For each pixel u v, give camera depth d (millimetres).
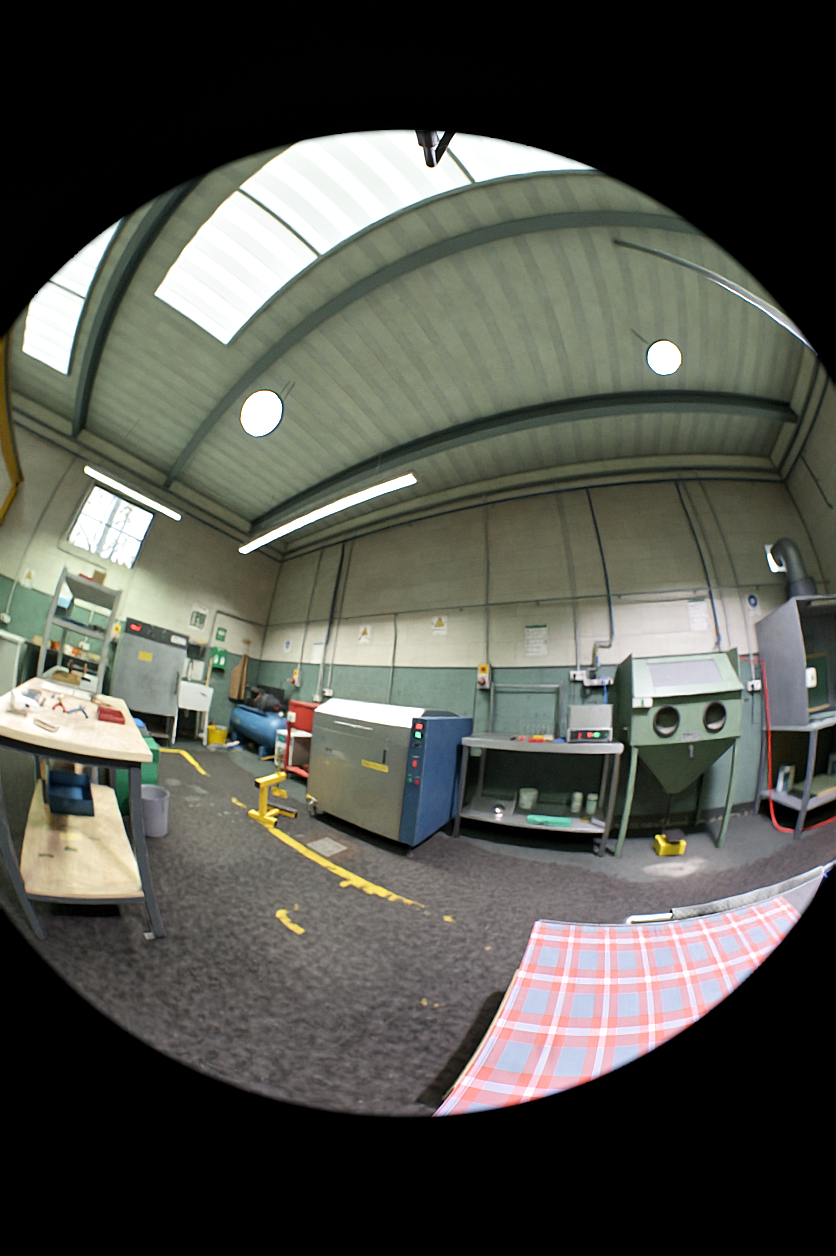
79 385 1089
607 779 1880
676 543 1995
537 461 2926
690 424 1610
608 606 2293
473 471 3299
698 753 1174
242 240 582
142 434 2383
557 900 938
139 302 723
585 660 2298
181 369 1683
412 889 1163
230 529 4426
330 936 716
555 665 2438
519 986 91
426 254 845
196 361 1653
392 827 1639
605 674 2165
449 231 704
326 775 2035
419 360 1928
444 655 3070
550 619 2576
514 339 1560
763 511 1344
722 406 1071
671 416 1659
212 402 2222
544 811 1879
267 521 4343
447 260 959
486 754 2533
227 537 4382
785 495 1103
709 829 1060
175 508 2799
